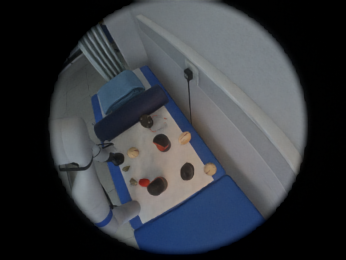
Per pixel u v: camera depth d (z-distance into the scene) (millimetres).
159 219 593
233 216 505
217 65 376
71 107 1968
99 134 775
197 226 524
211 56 376
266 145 300
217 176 662
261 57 225
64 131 164
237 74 321
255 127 307
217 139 773
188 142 761
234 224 480
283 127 267
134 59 1283
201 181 659
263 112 299
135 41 1126
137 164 744
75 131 175
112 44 2566
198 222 535
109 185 1328
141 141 805
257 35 200
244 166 607
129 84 900
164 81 1272
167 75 1020
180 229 535
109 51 1329
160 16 501
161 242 510
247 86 312
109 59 1437
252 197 725
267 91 261
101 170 1416
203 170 682
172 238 514
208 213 549
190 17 340
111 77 1587
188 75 441
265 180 471
